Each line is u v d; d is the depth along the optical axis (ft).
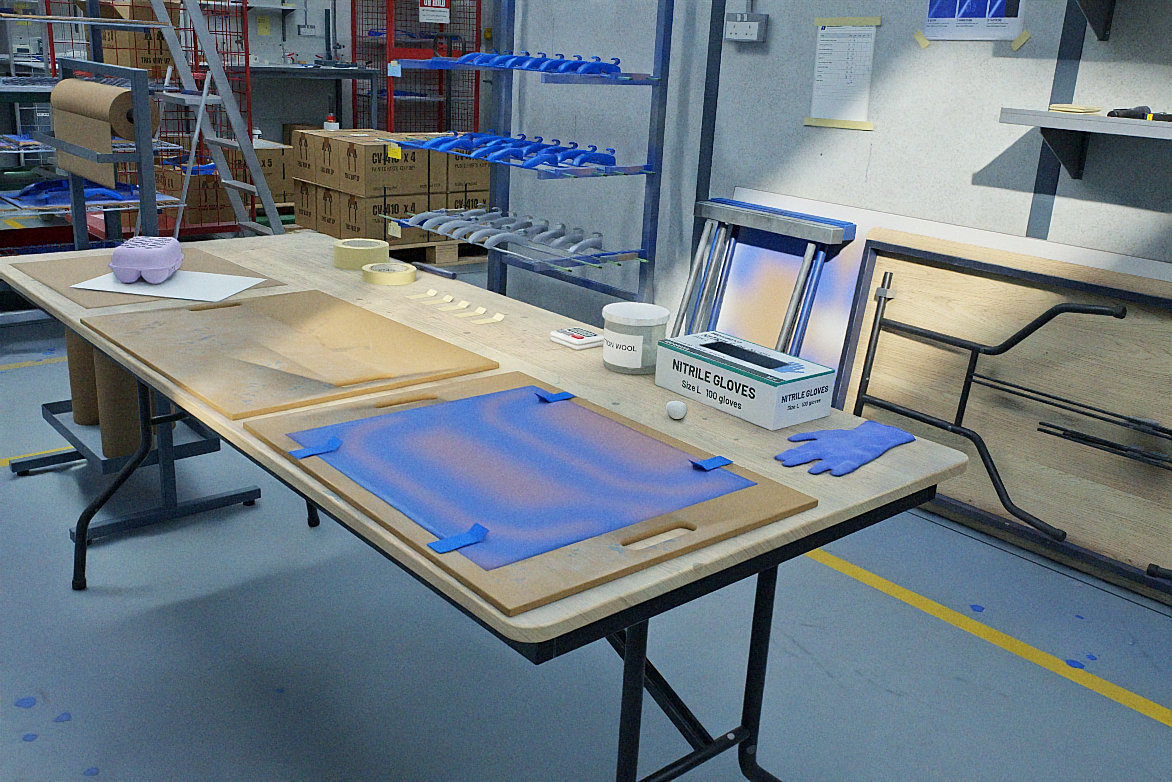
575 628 3.254
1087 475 9.073
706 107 12.146
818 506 4.093
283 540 8.915
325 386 5.048
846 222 10.681
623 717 4.178
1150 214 8.782
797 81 11.172
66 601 7.816
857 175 10.812
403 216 18.745
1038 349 9.353
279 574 8.364
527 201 14.868
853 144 10.789
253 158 17.171
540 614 3.221
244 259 7.766
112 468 8.719
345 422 4.603
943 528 9.832
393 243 18.759
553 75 11.186
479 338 6.090
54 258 7.471
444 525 3.694
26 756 6.176
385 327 6.096
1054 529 9.013
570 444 4.493
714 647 7.683
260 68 27.432
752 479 4.237
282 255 7.969
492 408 4.874
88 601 7.832
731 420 4.981
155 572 8.291
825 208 11.003
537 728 6.676
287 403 4.797
